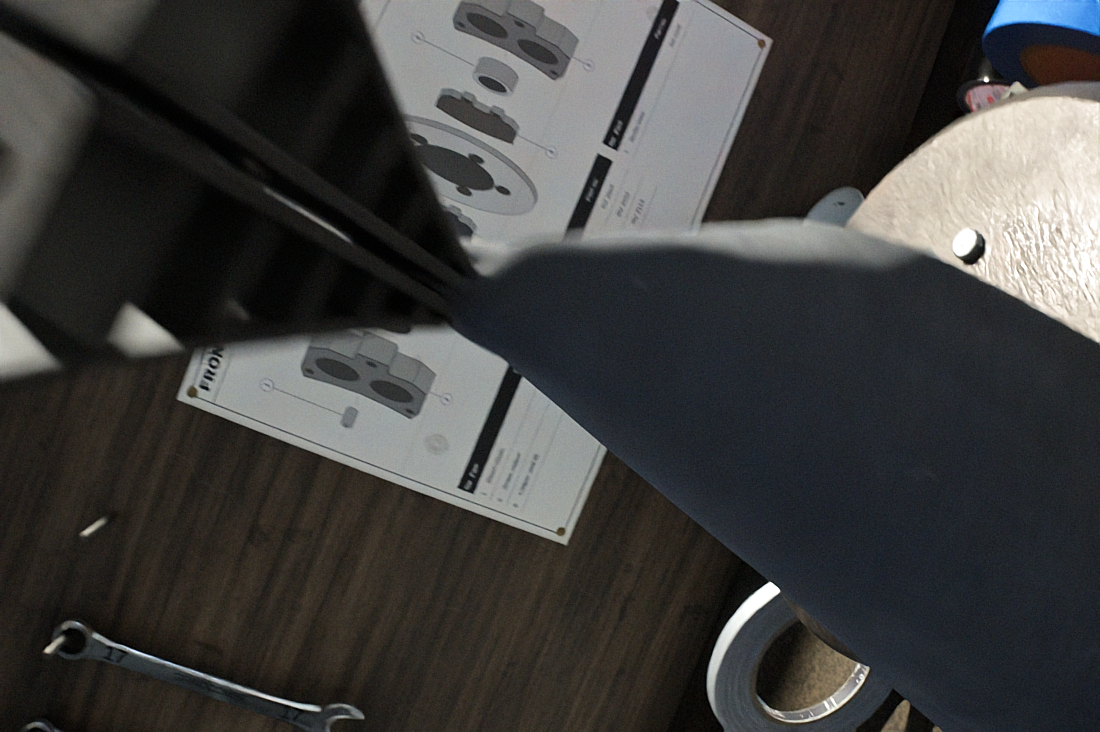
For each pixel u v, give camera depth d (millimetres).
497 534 638
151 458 562
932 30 708
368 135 100
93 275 75
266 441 584
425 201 113
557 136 621
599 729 680
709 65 650
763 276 137
